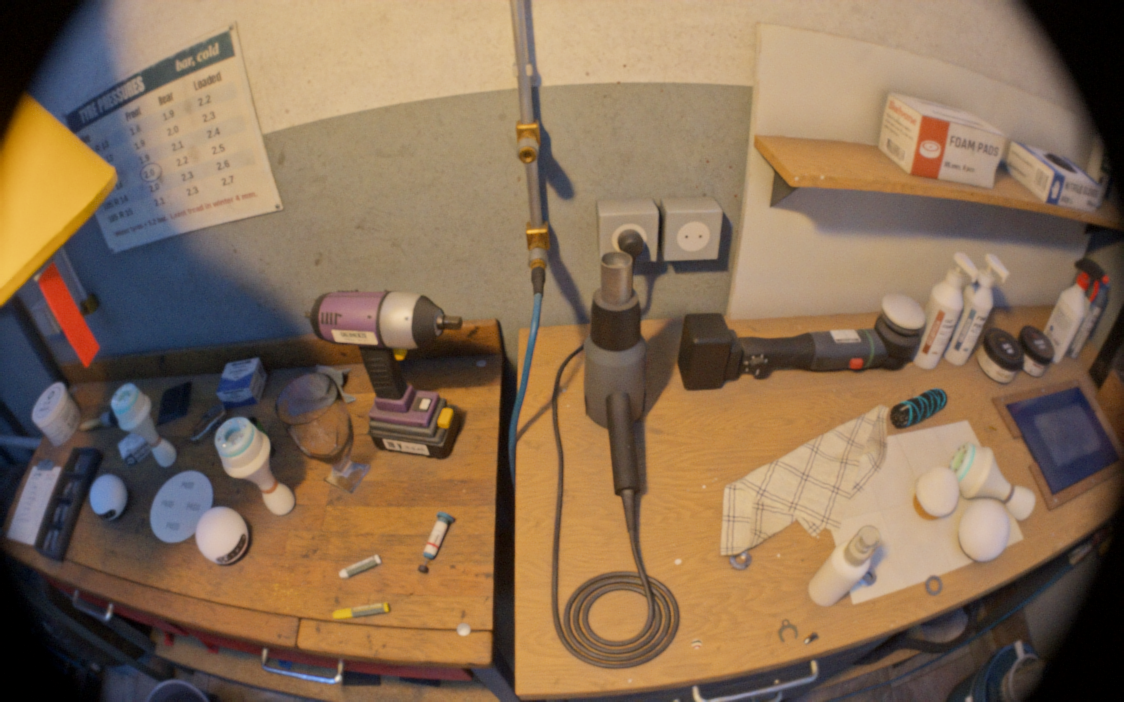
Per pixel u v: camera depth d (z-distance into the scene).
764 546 0.579
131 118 0.582
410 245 0.805
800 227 0.762
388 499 0.725
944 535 0.536
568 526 0.627
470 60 0.616
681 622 0.521
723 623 0.514
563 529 0.624
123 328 0.877
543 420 0.754
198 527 0.614
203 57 0.548
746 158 0.717
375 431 0.763
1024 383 0.704
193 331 0.896
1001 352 0.696
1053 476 0.540
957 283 0.654
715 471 0.668
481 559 0.651
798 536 0.581
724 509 0.623
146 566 0.615
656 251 0.770
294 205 0.741
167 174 0.664
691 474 0.668
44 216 0.227
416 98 0.647
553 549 0.598
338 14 0.551
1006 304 0.866
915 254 0.789
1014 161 0.607
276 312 0.878
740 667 0.471
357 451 0.792
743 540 0.587
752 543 0.569
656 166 0.729
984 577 0.473
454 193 0.749
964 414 0.679
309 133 0.664
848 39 0.549
